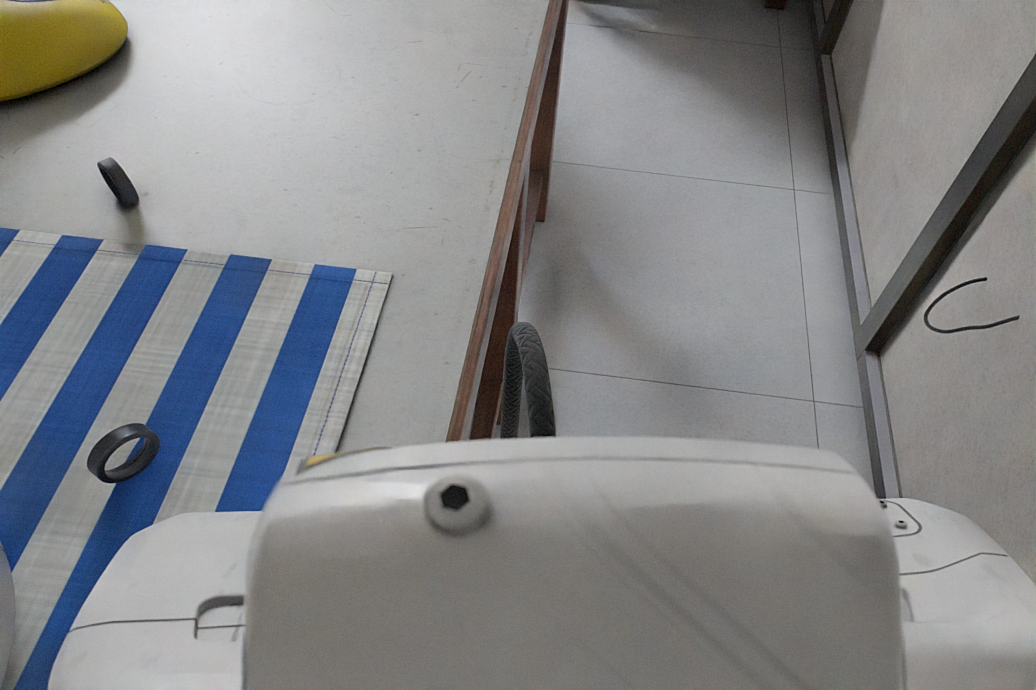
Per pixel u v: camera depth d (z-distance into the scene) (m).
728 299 1.643
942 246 1.299
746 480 0.084
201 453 0.392
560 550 0.080
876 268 1.604
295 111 0.559
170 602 0.175
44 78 0.545
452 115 0.566
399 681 0.080
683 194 1.830
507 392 0.347
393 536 0.081
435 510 0.078
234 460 0.391
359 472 0.088
